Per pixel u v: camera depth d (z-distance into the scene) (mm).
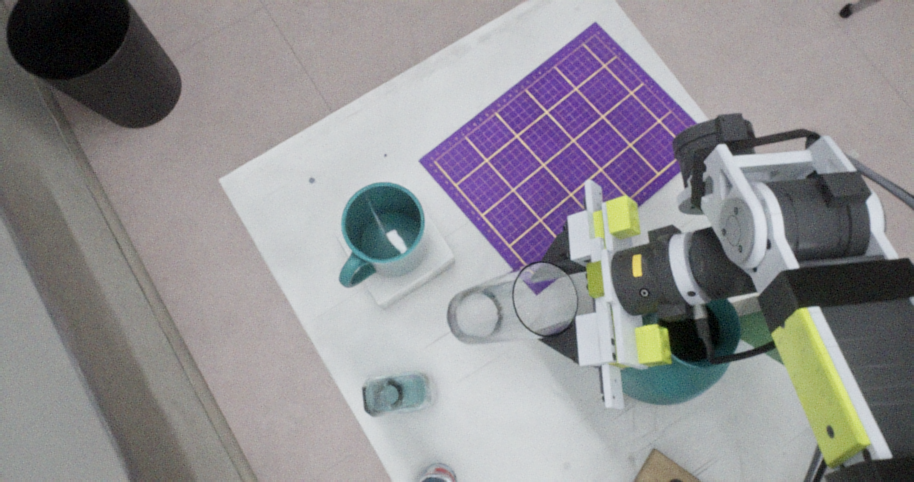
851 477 287
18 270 742
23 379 635
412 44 1630
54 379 684
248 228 752
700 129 479
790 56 1620
